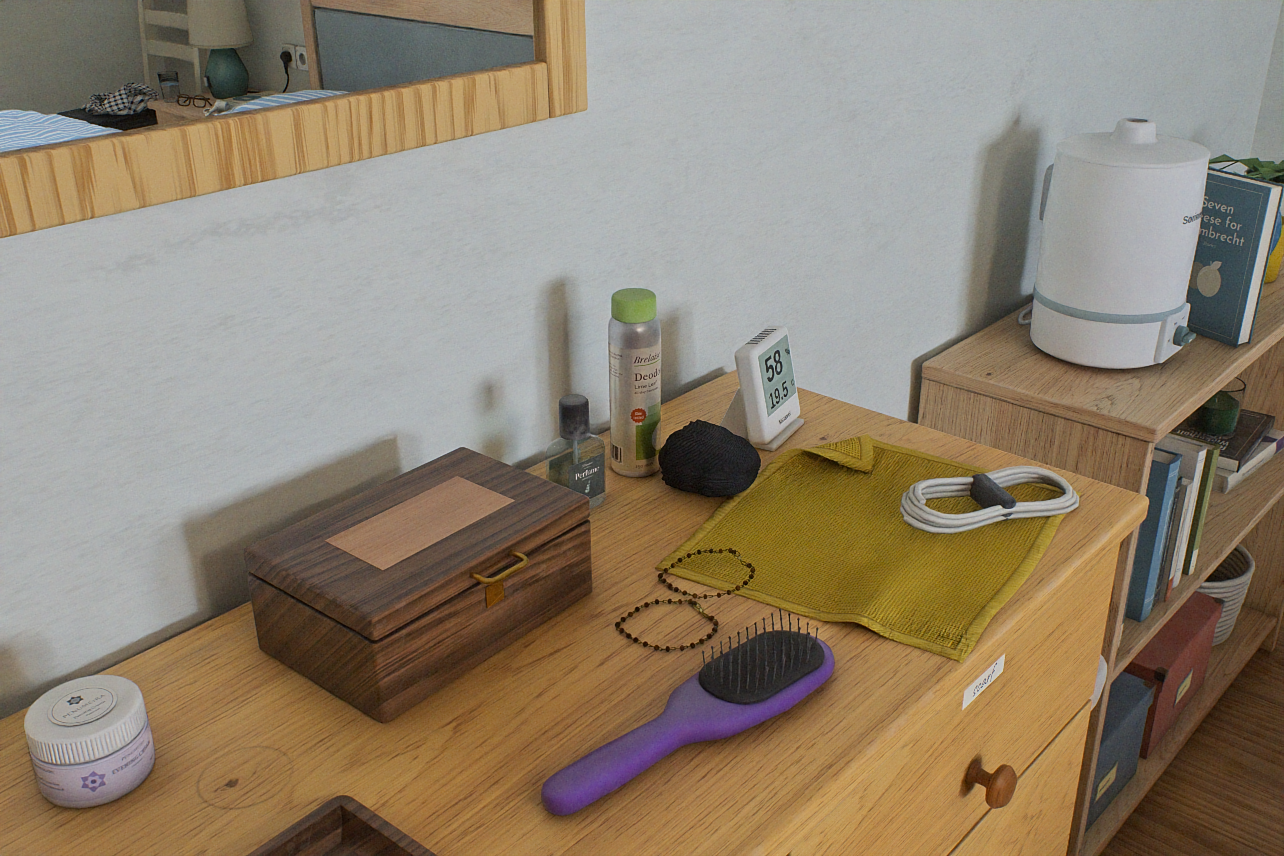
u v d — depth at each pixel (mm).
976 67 1569
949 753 915
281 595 825
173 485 878
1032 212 1814
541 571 878
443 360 1034
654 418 1083
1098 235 1540
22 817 729
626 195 1147
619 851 698
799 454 1115
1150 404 1522
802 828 728
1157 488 1673
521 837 709
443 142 971
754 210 1302
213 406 884
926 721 827
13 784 754
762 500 1059
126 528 860
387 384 997
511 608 863
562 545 889
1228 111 2324
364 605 774
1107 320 1574
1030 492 1068
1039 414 1563
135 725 738
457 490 907
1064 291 1595
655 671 847
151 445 856
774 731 790
